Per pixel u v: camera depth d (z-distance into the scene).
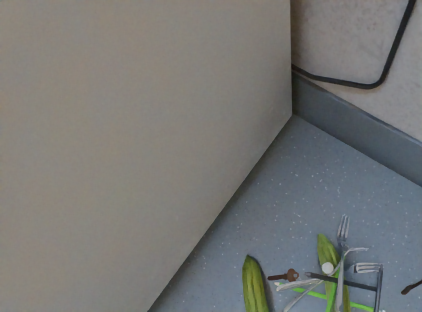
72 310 0.303
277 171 0.559
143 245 0.352
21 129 0.174
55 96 0.180
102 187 0.250
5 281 0.219
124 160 0.255
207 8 0.244
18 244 0.212
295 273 0.510
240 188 0.552
